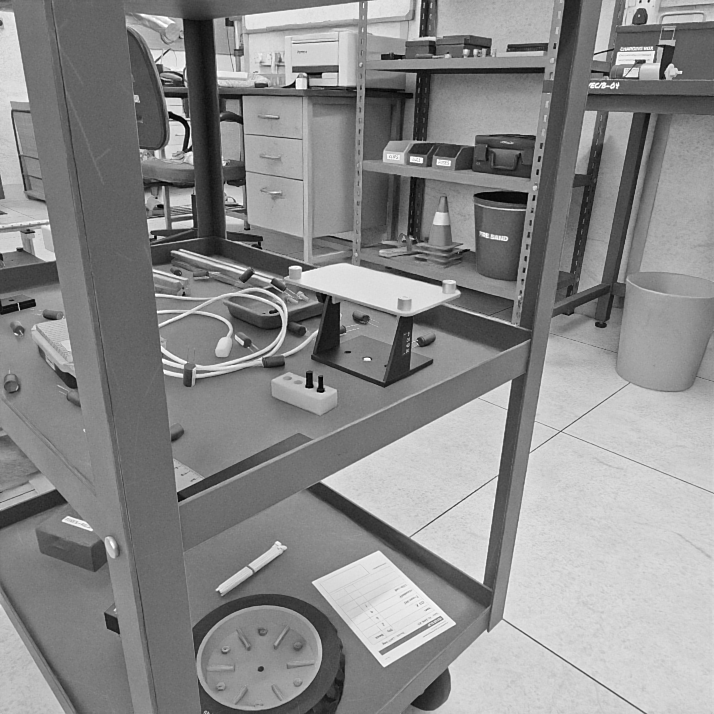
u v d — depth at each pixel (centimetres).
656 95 141.2
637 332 166.0
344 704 60.5
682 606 95.9
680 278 175.7
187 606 34.5
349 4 264.6
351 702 60.7
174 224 364.1
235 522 35.6
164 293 75.6
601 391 167.1
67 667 63.5
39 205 412.7
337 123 237.1
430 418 47.5
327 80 231.2
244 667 61.6
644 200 200.9
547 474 129.1
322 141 234.5
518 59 179.0
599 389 168.2
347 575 76.7
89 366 27.2
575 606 95.4
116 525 30.5
